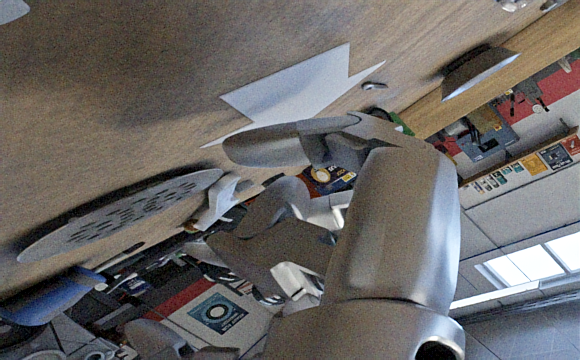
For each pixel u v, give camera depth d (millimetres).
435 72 448
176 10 90
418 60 319
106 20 80
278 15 119
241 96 163
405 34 222
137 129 138
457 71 437
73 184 151
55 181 139
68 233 186
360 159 152
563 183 3232
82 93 99
